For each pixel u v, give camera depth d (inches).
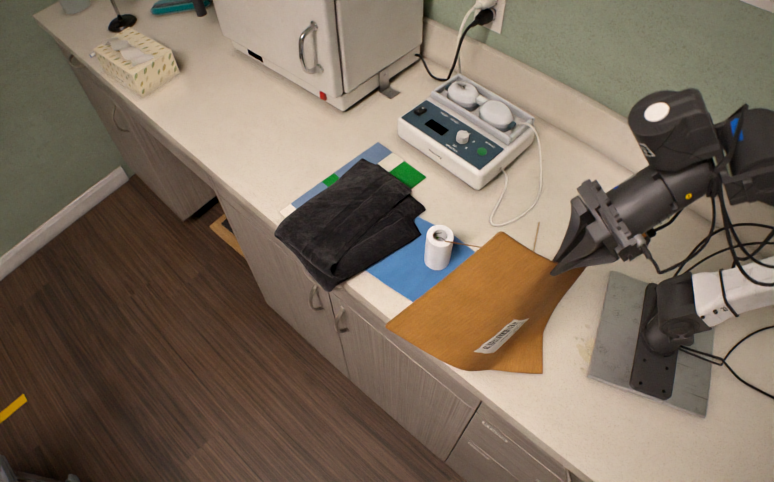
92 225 81.33
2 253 73.82
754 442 25.73
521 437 31.78
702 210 34.71
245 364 66.94
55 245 79.27
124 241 79.14
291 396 64.33
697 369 28.09
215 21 51.91
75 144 74.37
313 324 54.45
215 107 43.44
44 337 69.58
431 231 31.44
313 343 62.28
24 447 60.18
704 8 26.21
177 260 76.70
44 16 56.43
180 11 53.46
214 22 51.80
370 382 53.57
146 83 44.34
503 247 20.79
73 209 80.46
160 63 44.34
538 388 28.59
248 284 73.92
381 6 36.58
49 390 64.84
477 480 49.82
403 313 24.29
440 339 25.16
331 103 41.79
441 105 38.87
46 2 58.24
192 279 74.68
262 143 40.54
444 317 24.08
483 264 21.51
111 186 84.45
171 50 49.22
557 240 34.34
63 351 68.27
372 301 32.24
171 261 76.63
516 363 29.17
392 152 39.32
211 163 39.55
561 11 33.72
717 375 28.20
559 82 38.01
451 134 36.94
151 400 64.15
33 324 70.85
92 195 82.16
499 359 28.65
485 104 36.70
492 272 21.75
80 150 75.74
